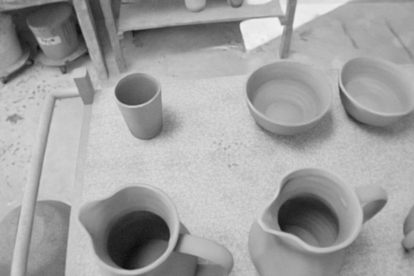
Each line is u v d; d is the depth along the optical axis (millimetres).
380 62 641
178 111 671
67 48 2048
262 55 2156
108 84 2054
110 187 579
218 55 2168
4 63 2030
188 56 2171
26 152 1783
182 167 597
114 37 1898
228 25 2347
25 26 2395
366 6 2466
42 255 1012
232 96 689
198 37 2279
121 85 591
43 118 646
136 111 558
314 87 630
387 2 2502
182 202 559
